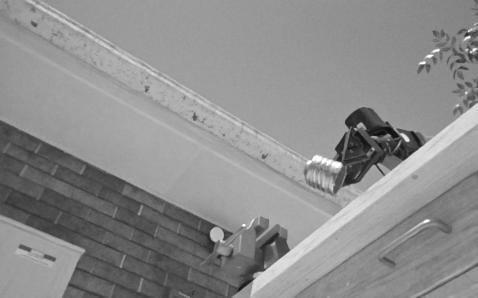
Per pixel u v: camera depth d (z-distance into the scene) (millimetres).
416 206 686
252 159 2563
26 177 2266
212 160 2484
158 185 2636
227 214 2762
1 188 2159
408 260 657
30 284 1825
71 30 2165
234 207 2718
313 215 2720
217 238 2594
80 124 2379
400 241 636
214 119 2430
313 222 2760
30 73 2196
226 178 2566
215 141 2466
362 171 949
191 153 2461
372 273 707
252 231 969
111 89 2237
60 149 2485
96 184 2483
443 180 649
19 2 2084
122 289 2202
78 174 2464
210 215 2778
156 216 2586
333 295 762
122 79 2299
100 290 2135
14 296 1766
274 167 2621
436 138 639
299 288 845
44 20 2124
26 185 2240
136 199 2576
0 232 1881
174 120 2372
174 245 2544
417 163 648
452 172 638
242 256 912
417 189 663
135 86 2321
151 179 2608
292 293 857
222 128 2460
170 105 2384
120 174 2594
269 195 2633
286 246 1000
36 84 2235
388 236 716
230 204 2703
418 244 655
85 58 2235
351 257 776
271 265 938
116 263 2263
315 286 817
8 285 1777
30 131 2420
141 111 2274
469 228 593
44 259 1917
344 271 767
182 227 2650
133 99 2288
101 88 2201
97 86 2195
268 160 2589
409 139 1068
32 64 2163
